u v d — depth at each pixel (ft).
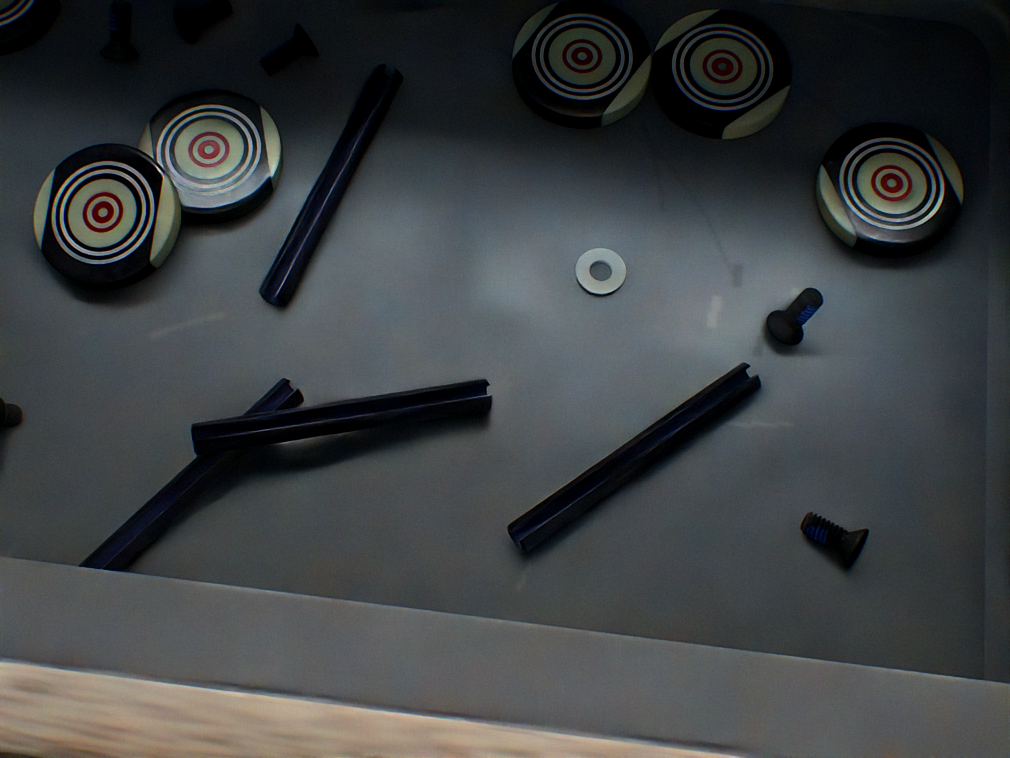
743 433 1.522
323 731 1.087
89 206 1.565
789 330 1.539
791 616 1.456
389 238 1.596
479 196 1.614
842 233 1.585
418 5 1.699
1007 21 1.679
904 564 1.475
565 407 1.530
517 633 0.793
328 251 1.590
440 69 1.670
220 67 1.668
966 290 1.580
